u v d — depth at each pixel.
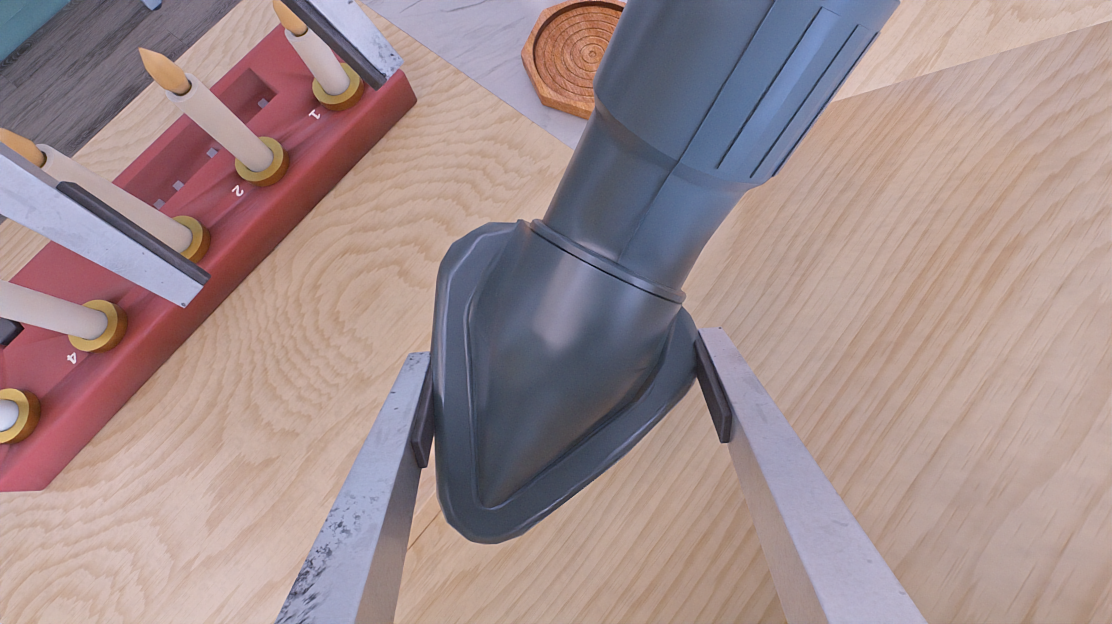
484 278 0.140
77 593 0.364
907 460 0.160
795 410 0.203
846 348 0.206
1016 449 0.141
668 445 0.240
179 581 0.363
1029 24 0.436
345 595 0.091
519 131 0.435
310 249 0.419
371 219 0.422
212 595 0.360
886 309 0.204
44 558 0.371
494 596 0.255
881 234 0.234
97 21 1.581
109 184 0.314
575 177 0.114
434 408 0.139
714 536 0.191
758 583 0.167
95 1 1.600
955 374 0.168
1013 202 0.195
